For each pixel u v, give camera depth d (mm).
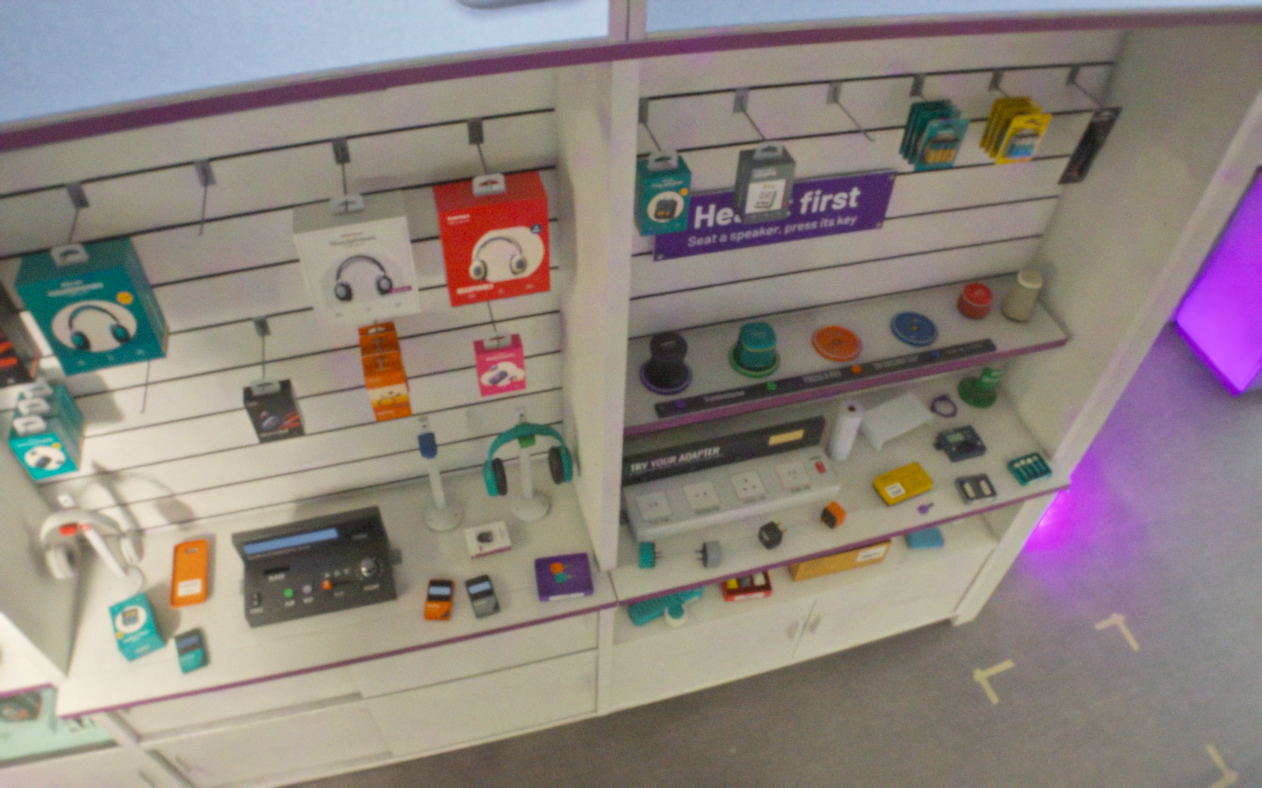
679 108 1535
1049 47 1646
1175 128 1605
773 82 1547
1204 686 2708
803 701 2680
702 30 1062
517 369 1690
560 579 1907
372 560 1847
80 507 1674
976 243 2027
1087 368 1992
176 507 1908
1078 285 1971
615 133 1139
